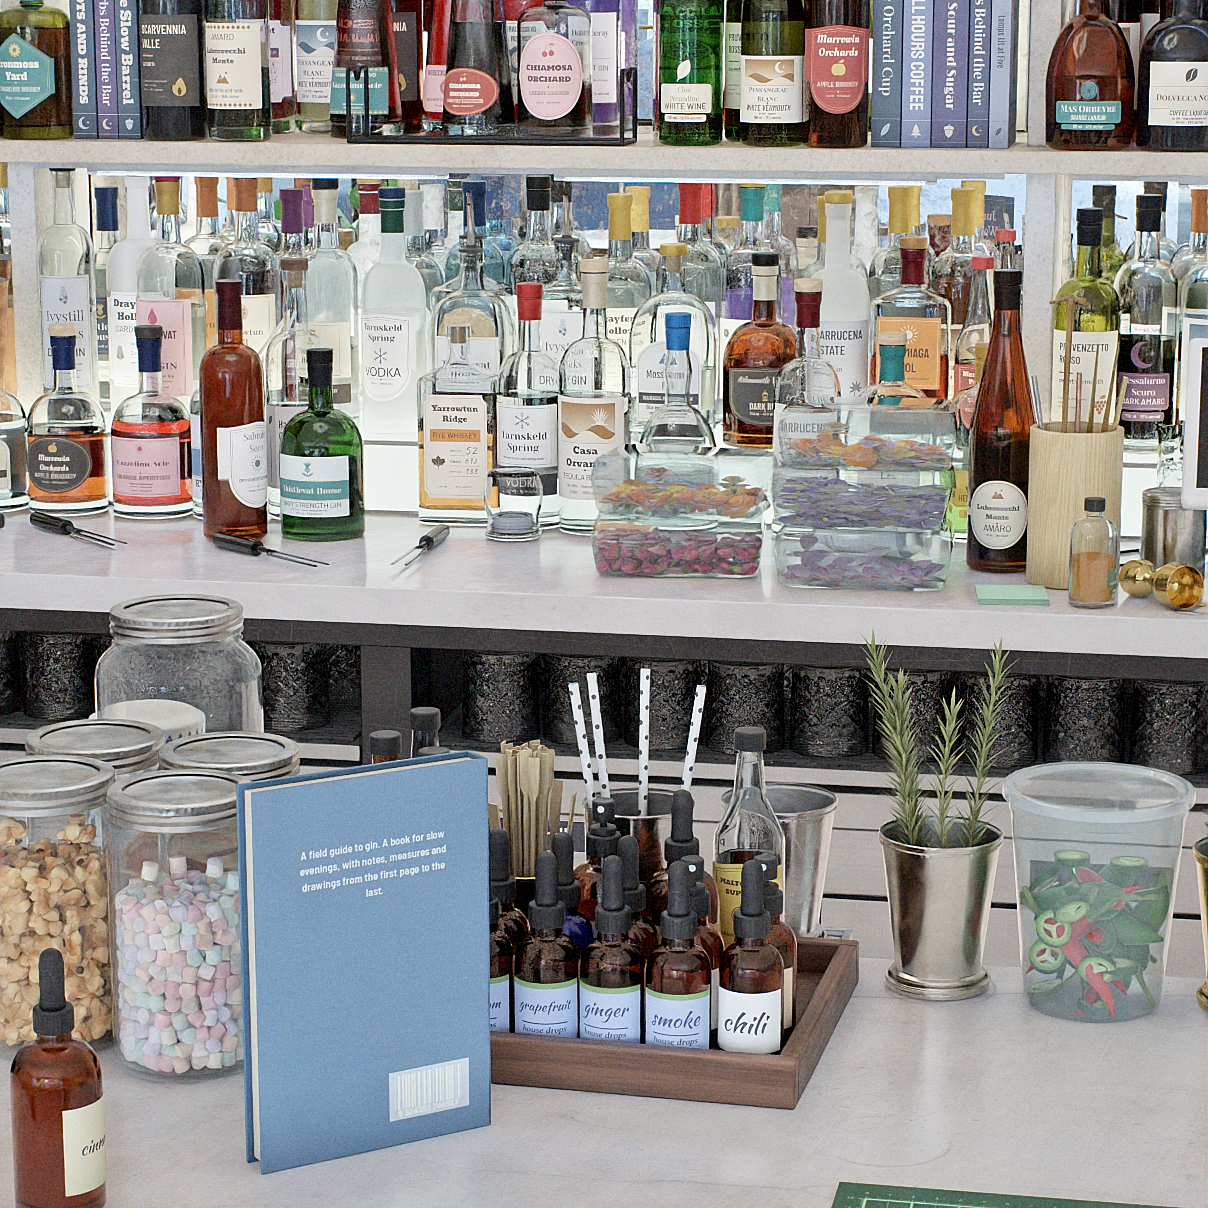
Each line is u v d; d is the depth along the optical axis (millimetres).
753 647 3233
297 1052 1694
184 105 3665
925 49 3503
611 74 3741
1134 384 3579
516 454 3598
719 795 3289
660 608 3233
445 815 1716
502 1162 1715
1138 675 3158
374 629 3313
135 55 3693
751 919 1812
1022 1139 1747
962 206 3684
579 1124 1770
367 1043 1716
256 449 3530
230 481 3524
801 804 2142
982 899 1975
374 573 3367
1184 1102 1803
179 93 3660
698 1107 1796
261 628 3339
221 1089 1826
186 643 2011
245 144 3639
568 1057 1818
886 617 3186
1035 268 3577
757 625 3216
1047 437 3249
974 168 3475
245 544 3465
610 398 3546
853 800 3260
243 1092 1821
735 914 1820
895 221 3724
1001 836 1979
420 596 3283
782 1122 1773
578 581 3322
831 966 1955
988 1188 1677
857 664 3215
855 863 3278
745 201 3735
